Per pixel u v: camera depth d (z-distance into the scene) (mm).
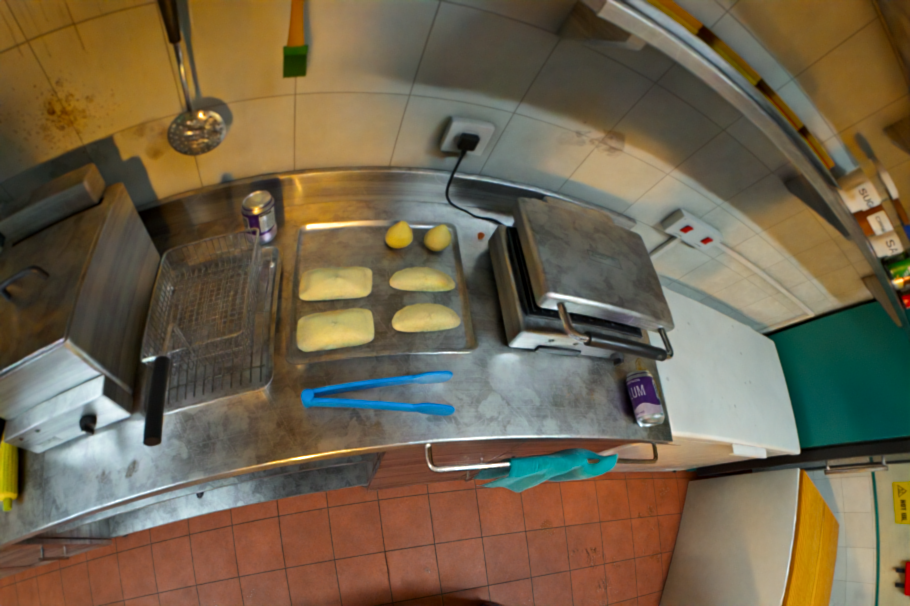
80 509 430
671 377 901
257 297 493
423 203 592
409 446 660
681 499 2031
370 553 1503
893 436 793
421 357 635
